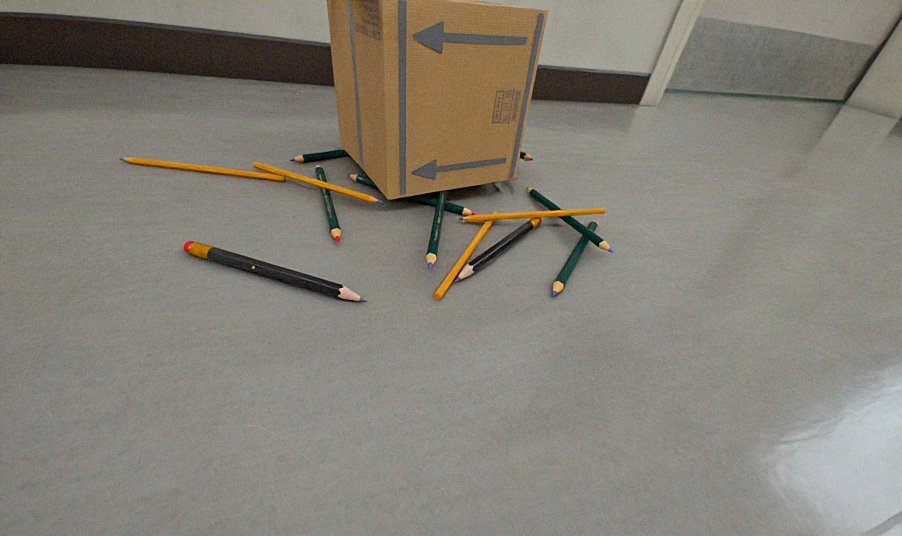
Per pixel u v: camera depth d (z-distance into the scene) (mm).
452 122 394
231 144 500
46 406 207
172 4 651
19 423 198
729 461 235
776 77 1398
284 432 212
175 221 351
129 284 284
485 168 450
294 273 300
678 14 937
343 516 184
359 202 425
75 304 263
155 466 191
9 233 310
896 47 1423
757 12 1213
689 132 882
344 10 388
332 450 207
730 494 219
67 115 500
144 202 369
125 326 254
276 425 214
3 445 189
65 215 337
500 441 223
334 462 202
